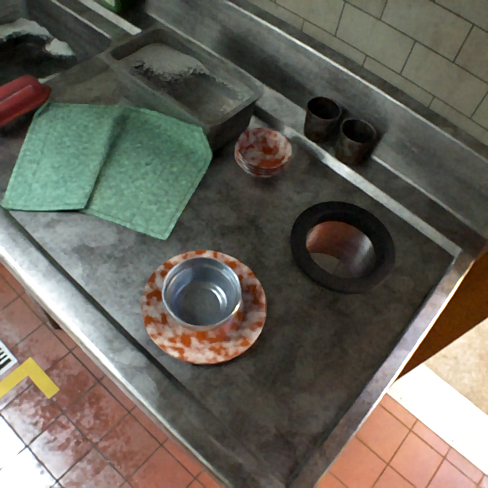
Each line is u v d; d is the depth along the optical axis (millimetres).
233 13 954
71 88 990
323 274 797
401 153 893
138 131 934
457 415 1565
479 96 738
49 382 1472
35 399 1438
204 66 971
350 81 868
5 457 1334
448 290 800
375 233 863
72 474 1336
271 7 913
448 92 773
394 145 893
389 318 779
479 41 679
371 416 1536
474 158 788
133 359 672
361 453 1467
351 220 890
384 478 1431
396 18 750
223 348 701
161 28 980
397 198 899
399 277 825
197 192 874
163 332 703
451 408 1576
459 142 791
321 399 693
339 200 904
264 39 945
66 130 914
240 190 888
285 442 653
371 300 794
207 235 825
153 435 1427
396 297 803
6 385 1448
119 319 723
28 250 746
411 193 911
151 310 717
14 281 1645
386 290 808
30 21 1316
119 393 1483
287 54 930
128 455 1386
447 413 1565
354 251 964
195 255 775
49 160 869
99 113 949
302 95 975
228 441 627
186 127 891
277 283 790
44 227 795
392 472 1444
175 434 626
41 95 919
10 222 770
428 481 1438
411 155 880
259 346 727
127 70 891
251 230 842
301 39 892
